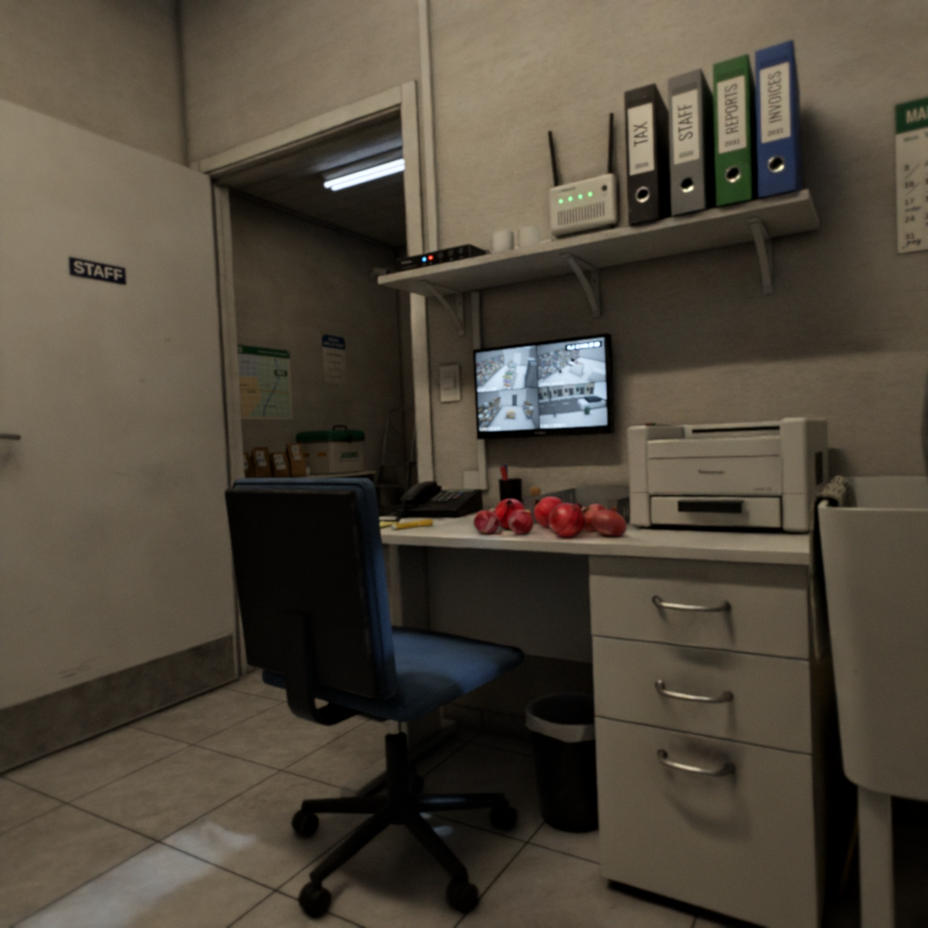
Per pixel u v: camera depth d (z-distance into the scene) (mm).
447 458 2306
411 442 6920
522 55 2090
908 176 1604
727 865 1325
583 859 1573
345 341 6230
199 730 2394
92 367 2388
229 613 2861
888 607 794
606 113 1966
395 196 5453
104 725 2401
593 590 1435
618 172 1957
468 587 2089
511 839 1662
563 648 1937
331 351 6066
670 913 1386
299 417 5725
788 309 1752
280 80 2600
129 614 2487
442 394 2293
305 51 2530
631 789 1415
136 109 2703
